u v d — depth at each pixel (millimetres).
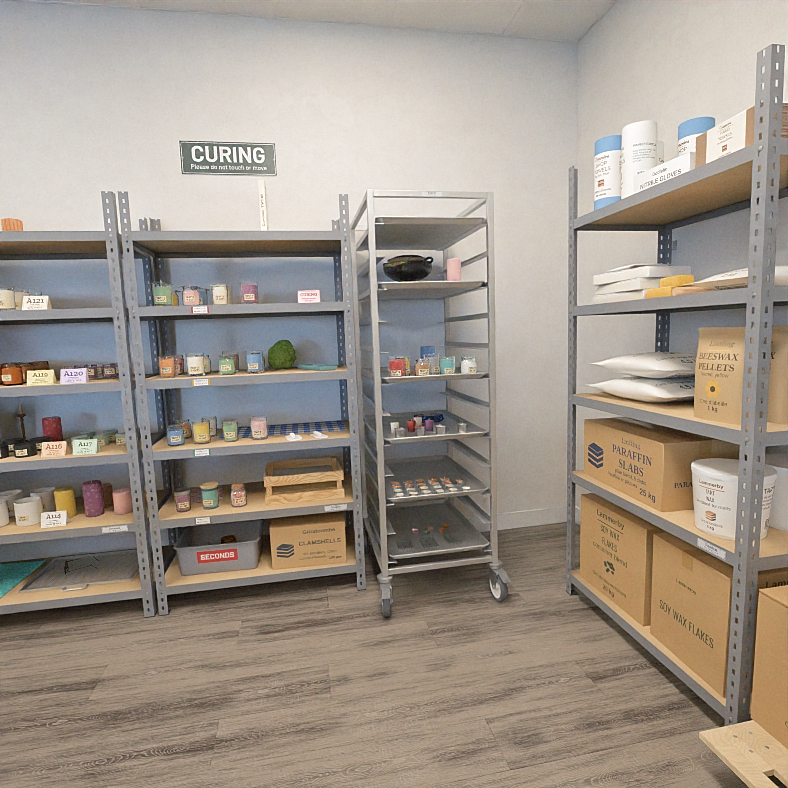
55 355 2454
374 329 2016
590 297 2804
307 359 2688
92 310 2004
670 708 1553
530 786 1305
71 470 2527
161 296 2109
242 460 2683
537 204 2834
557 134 2810
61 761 1432
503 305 2863
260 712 1603
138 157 2426
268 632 2040
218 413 2632
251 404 2659
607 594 2018
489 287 2088
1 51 2269
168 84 2414
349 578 2471
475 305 2831
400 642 1943
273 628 2067
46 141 2344
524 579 2398
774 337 1406
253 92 2490
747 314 1277
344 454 2751
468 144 2722
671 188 1509
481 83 2698
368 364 2754
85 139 2374
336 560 2346
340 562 2351
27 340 2423
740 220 1835
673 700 1586
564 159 2834
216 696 1680
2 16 2254
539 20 2565
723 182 1526
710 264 1981
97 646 1980
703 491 1480
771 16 1665
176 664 1855
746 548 1320
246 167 2519
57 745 1490
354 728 1523
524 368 2930
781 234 1683
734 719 1386
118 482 2576
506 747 1432
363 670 1788
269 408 2679
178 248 2359
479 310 2839
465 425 2201
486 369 2887
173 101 2427
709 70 1925
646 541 1776
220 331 2588
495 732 1488
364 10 2438
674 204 1791
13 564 2442
